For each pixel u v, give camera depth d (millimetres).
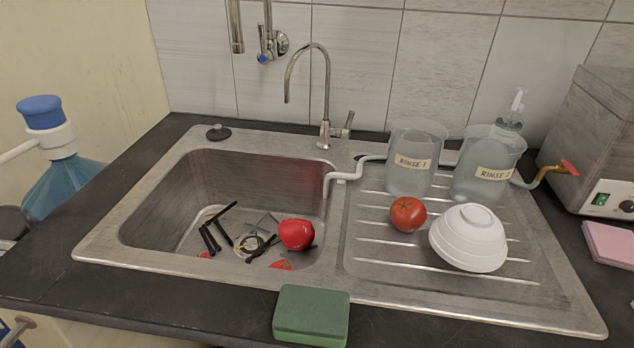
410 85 826
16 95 1029
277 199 866
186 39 845
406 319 471
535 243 595
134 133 1042
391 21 753
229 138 853
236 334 446
